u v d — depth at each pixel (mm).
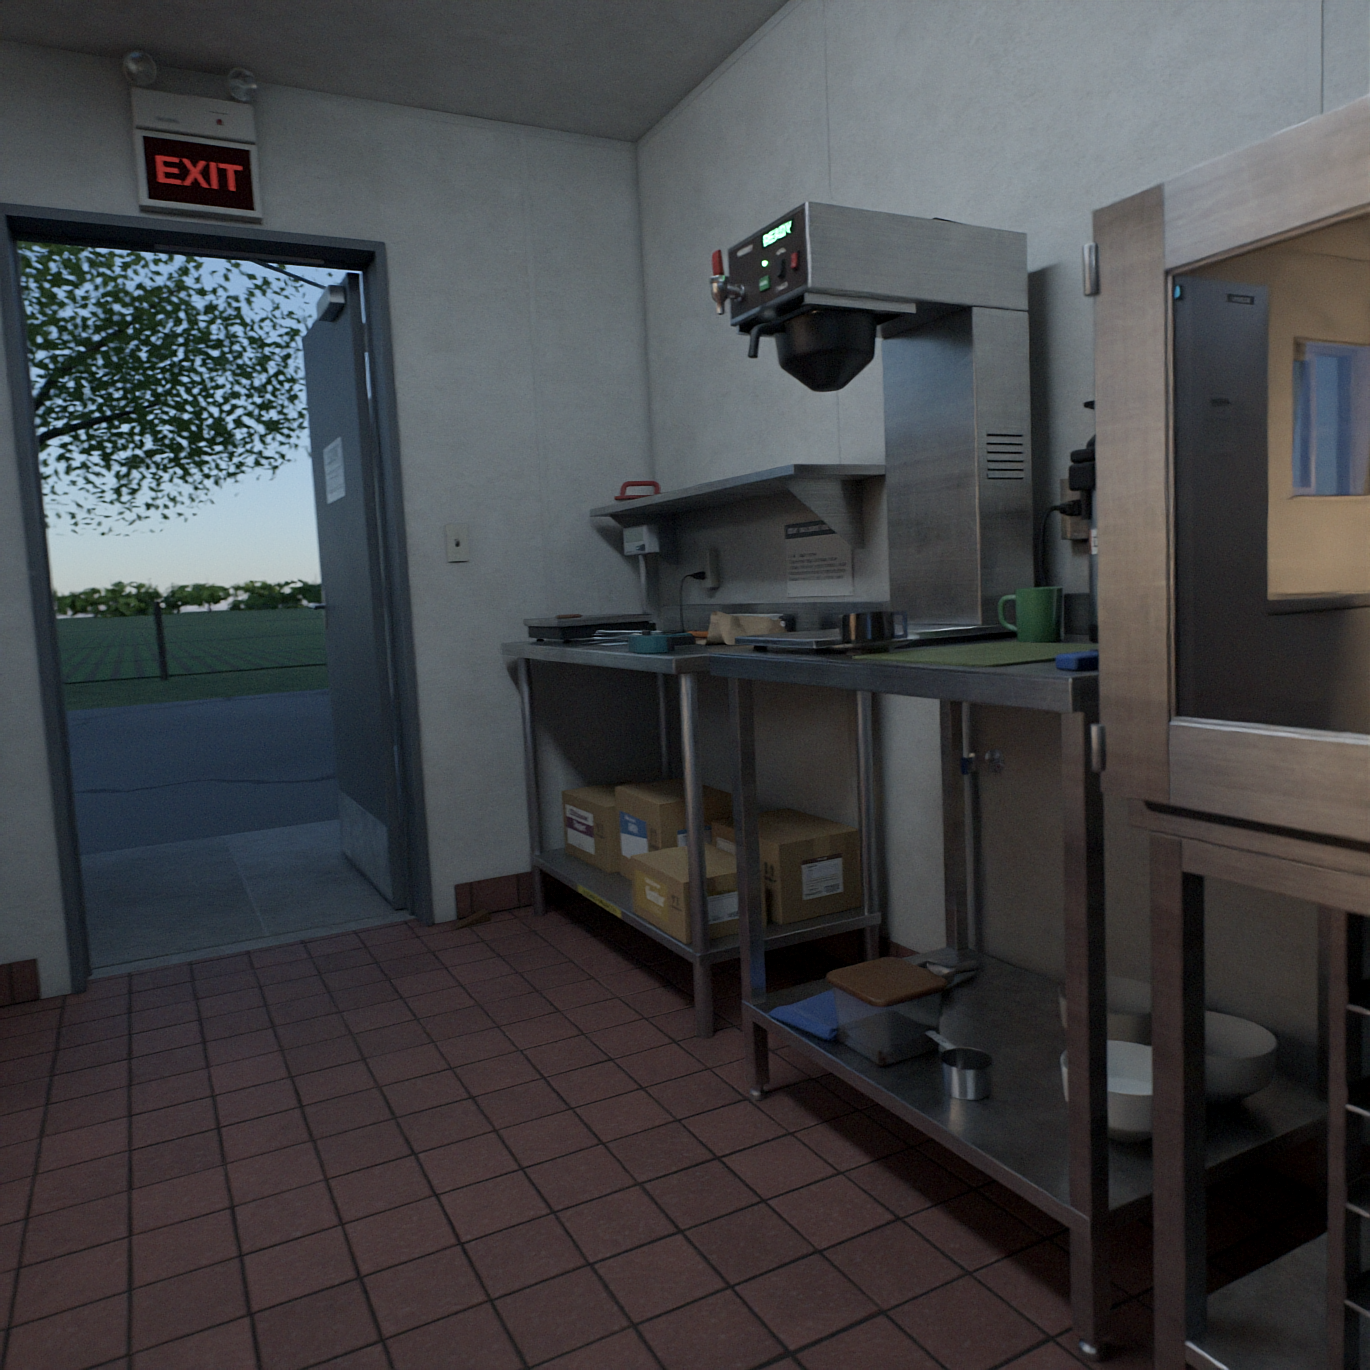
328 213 3089
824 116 2611
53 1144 2072
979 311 1937
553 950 3051
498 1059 2353
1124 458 1080
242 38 2752
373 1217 1773
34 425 2891
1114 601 1106
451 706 3340
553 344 3428
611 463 3545
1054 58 1984
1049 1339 1418
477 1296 1559
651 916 2613
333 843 4541
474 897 3402
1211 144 1722
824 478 2528
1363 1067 1630
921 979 1845
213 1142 2051
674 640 2413
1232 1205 1689
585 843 3226
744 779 2044
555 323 3427
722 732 3338
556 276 3419
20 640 2795
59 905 2871
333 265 3224
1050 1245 1611
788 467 2407
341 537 3761
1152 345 1040
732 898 2497
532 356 3397
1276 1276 1273
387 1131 2058
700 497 2898
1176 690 1057
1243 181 944
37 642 2801
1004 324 1966
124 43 2748
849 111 2527
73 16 2613
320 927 3377
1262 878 1046
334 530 3867
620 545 3577
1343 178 868
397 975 2911
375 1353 1453
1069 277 1996
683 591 3491
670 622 3546
